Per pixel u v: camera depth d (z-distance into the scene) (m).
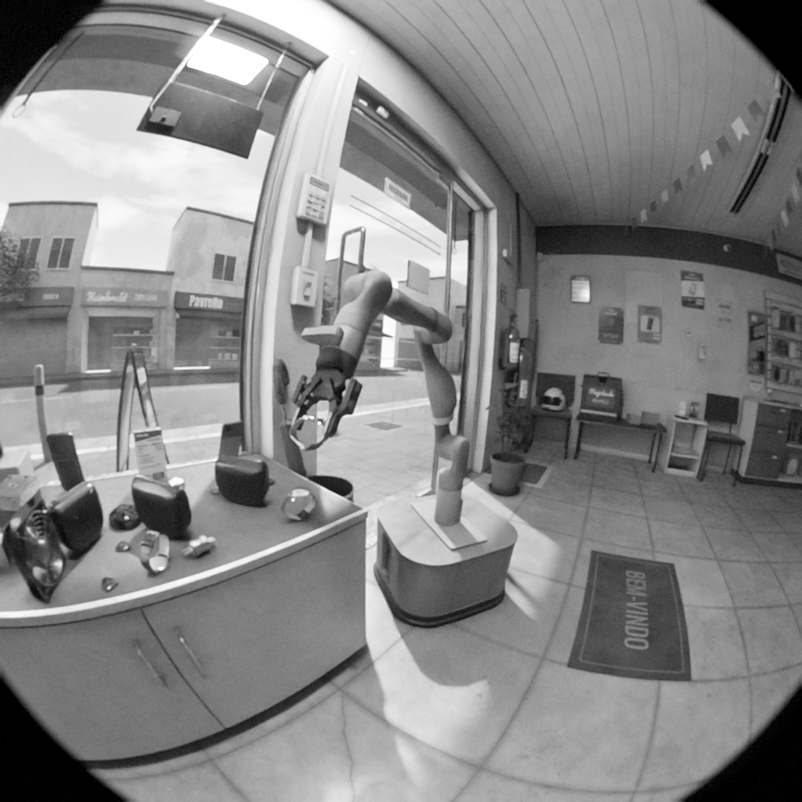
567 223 2.967
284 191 0.823
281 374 0.878
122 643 0.200
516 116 1.451
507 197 2.368
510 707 0.490
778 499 1.104
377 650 0.734
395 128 1.204
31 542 0.139
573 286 3.048
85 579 0.215
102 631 0.179
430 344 0.938
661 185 1.621
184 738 0.204
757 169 0.630
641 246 2.488
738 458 1.806
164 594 0.282
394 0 0.564
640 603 0.787
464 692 0.567
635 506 1.665
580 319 3.051
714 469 2.091
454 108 1.481
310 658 0.523
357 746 0.375
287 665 0.466
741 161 0.720
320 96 0.756
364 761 0.329
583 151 1.631
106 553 0.292
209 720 0.275
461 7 0.586
